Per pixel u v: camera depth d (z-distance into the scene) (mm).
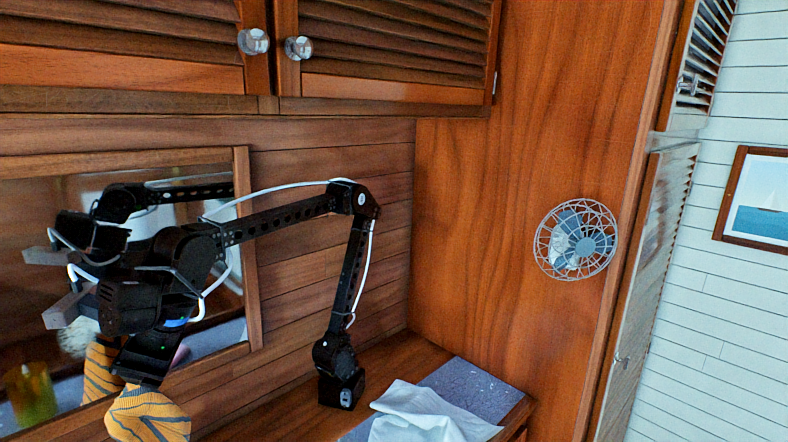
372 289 1208
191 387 855
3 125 559
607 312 889
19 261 597
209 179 770
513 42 922
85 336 680
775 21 1064
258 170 851
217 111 522
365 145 1053
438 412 992
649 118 764
